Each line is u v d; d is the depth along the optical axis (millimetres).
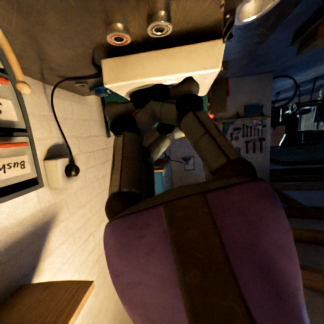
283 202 3365
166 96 113
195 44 320
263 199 68
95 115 780
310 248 2186
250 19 257
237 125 3721
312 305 1630
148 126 113
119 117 110
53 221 506
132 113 115
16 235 405
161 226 67
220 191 72
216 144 87
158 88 117
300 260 2009
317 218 2779
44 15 258
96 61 387
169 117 110
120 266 71
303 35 2060
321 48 2935
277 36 2175
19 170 243
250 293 57
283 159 6483
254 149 3721
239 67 513
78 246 610
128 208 79
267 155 3767
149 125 114
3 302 404
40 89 489
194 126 97
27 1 245
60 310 349
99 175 782
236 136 3767
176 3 240
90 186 706
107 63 349
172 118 110
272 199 70
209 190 73
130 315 74
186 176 4127
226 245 60
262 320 56
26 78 454
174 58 329
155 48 351
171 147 4044
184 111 102
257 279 59
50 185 494
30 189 261
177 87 115
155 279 63
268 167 3812
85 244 651
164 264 62
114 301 861
